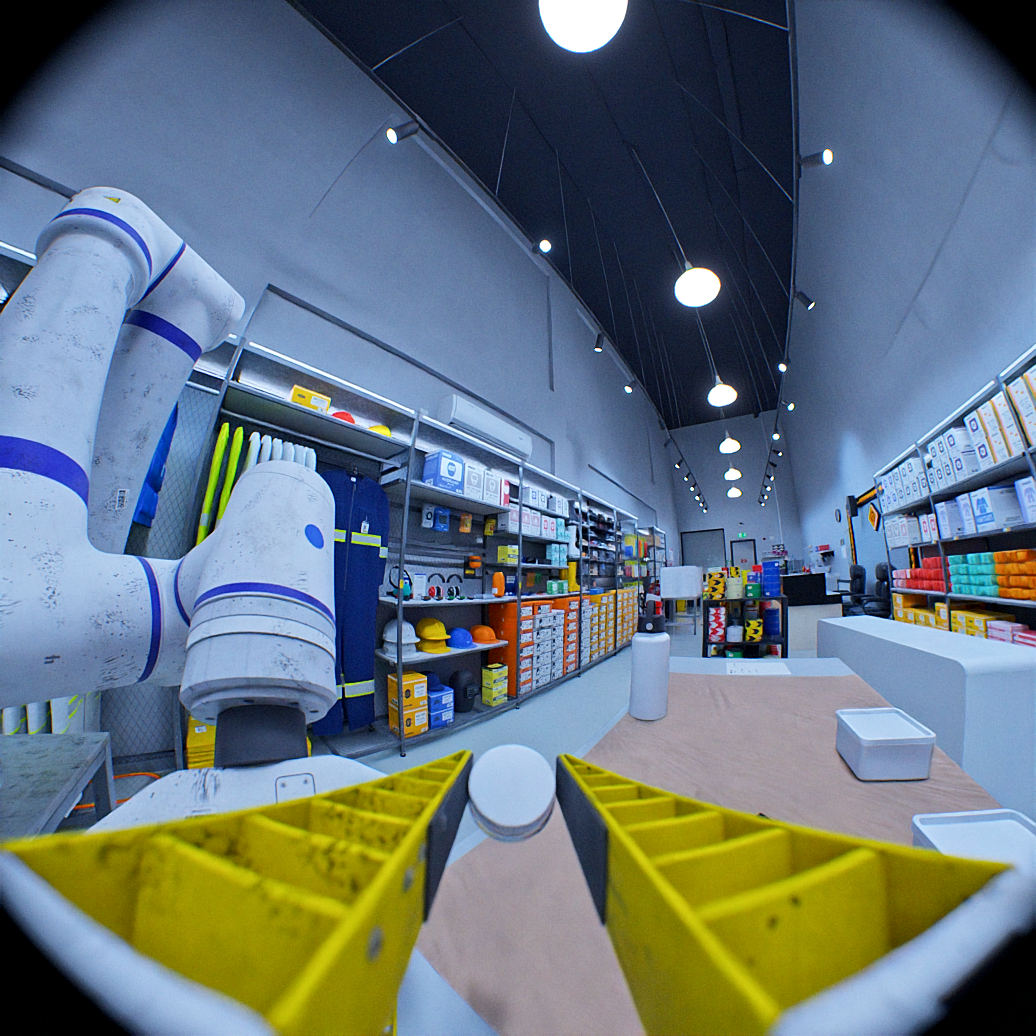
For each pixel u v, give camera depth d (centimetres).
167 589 15.2
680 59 180.6
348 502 176.1
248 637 12.5
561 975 11.7
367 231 223.5
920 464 186.8
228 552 15.2
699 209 375.3
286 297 168.6
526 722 218.2
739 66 171.7
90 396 13.7
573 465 480.6
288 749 11.5
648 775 39.6
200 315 33.0
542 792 8.2
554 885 20.6
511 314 408.1
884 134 112.0
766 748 40.2
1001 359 99.8
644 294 586.8
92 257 14.1
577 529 460.4
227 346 112.8
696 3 124.6
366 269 217.6
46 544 8.5
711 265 481.9
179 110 81.5
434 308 281.8
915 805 17.8
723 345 707.8
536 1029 8.1
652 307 621.4
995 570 103.4
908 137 94.8
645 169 327.2
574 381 529.1
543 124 276.8
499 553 293.3
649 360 816.2
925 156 91.4
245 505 18.0
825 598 318.4
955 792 16.5
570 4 57.3
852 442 395.8
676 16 140.1
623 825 5.1
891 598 241.0
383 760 146.6
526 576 354.7
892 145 111.4
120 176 69.8
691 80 200.0
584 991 10.4
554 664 303.7
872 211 172.7
